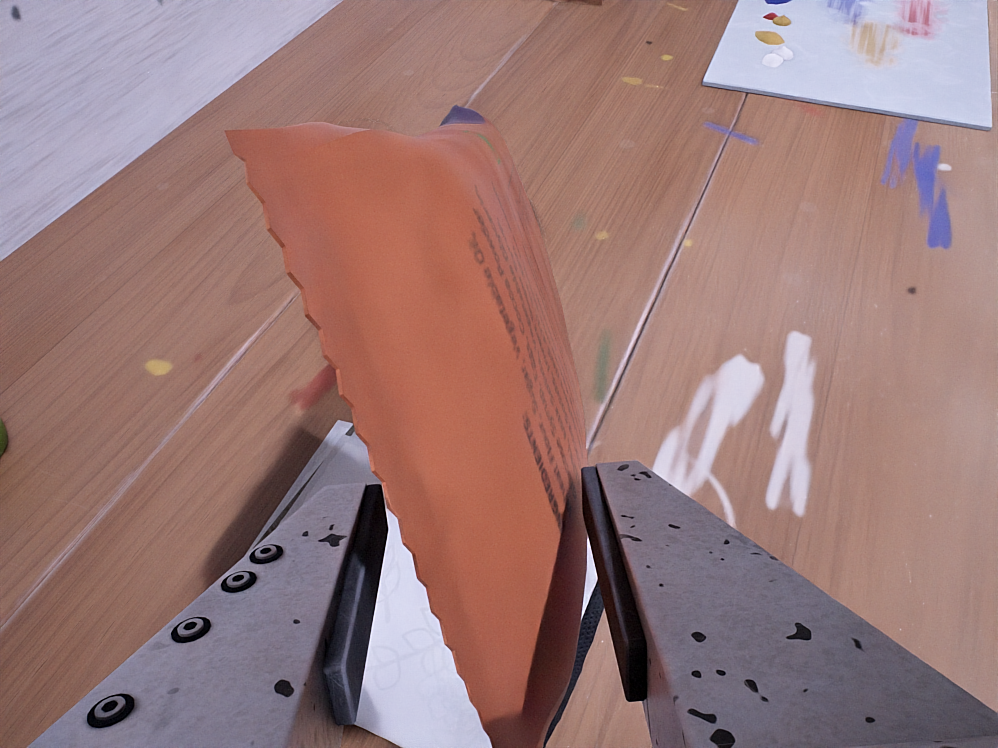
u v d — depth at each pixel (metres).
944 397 0.447
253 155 0.059
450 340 0.082
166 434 0.448
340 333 0.066
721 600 0.071
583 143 0.638
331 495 0.097
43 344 0.501
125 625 0.370
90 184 0.618
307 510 0.094
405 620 0.353
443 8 0.822
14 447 0.445
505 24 0.791
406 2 0.835
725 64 0.707
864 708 0.057
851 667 0.061
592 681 0.345
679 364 0.471
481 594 0.083
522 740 0.084
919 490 0.406
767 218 0.563
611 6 0.811
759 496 0.406
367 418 0.066
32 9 0.533
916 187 0.582
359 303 0.073
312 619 0.073
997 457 0.418
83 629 0.370
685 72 0.712
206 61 0.694
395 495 0.067
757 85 0.680
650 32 0.768
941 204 0.567
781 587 0.072
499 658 0.084
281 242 0.059
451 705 0.319
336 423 0.437
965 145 0.618
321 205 0.069
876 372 0.461
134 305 0.523
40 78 0.553
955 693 0.058
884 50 0.715
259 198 0.058
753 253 0.538
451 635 0.072
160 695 0.065
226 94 0.713
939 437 0.428
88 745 0.060
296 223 0.063
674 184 0.595
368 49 0.764
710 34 0.761
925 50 0.712
